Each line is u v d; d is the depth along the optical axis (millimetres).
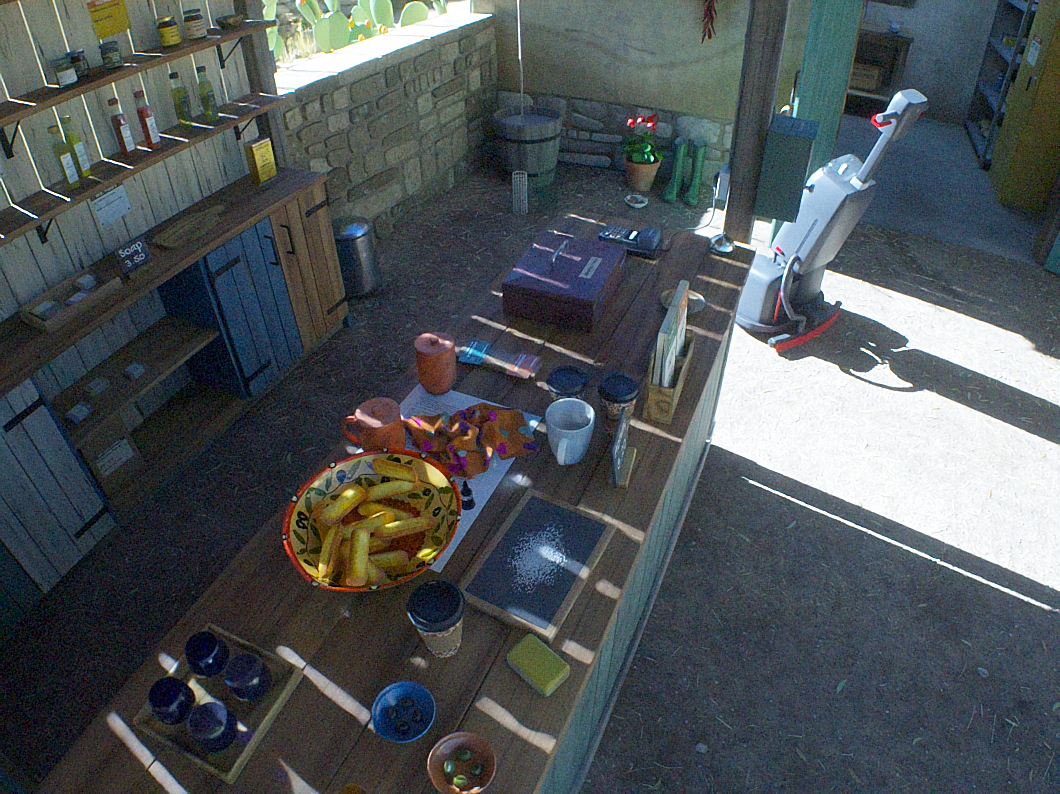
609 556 1117
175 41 2090
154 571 2158
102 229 2217
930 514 2335
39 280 2034
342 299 3120
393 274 3674
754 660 1924
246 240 2457
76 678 1833
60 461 1922
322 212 2821
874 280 3641
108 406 2156
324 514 1085
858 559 2195
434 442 1286
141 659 1901
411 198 4136
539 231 4060
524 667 931
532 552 1109
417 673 955
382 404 1241
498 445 1307
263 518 2351
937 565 2159
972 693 1790
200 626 1003
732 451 2606
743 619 2034
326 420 2758
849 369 3005
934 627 1974
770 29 1592
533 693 932
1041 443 2609
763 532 2297
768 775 1656
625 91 4410
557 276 1643
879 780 1620
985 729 1699
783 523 2326
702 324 1644
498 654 980
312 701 916
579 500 1216
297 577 1082
